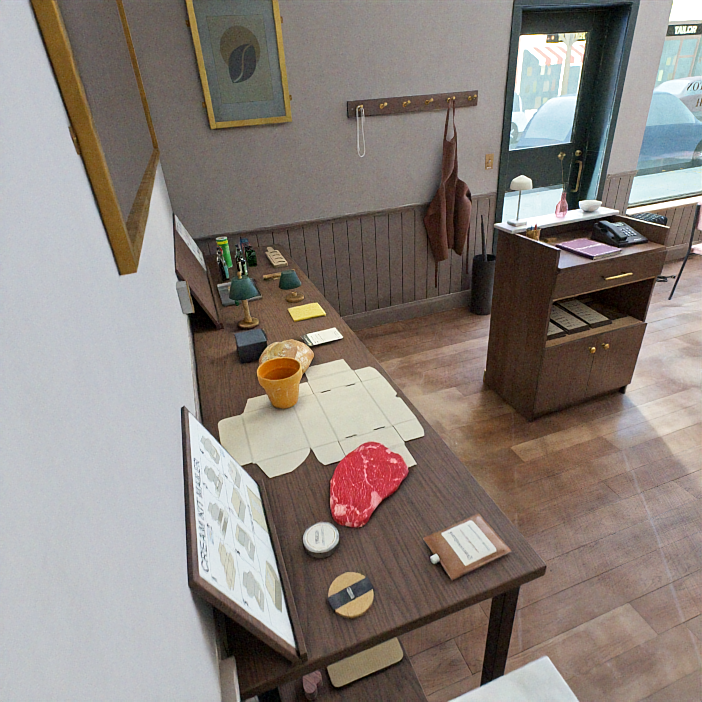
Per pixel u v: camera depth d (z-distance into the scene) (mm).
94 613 298
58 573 261
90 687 268
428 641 1634
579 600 1723
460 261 3885
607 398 2784
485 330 3662
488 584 909
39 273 341
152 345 807
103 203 608
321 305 2186
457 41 3093
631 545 1907
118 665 318
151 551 476
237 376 1672
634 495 2131
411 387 3035
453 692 1491
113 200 611
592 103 3849
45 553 252
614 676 1498
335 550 1000
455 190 3510
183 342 1468
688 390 2795
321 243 3405
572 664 1537
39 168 399
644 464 2295
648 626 1625
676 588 1737
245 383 1626
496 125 3451
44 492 267
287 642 789
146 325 792
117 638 327
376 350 3504
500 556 961
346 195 3307
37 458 268
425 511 1077
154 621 429
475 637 1634
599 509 2077
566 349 2431
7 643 200
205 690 582
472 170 3549
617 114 3740
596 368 2584
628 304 2631
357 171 3256
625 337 2548
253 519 986
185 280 1888
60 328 358
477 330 3672
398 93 3115
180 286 1698
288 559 991
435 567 950
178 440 855
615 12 3500
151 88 2648
